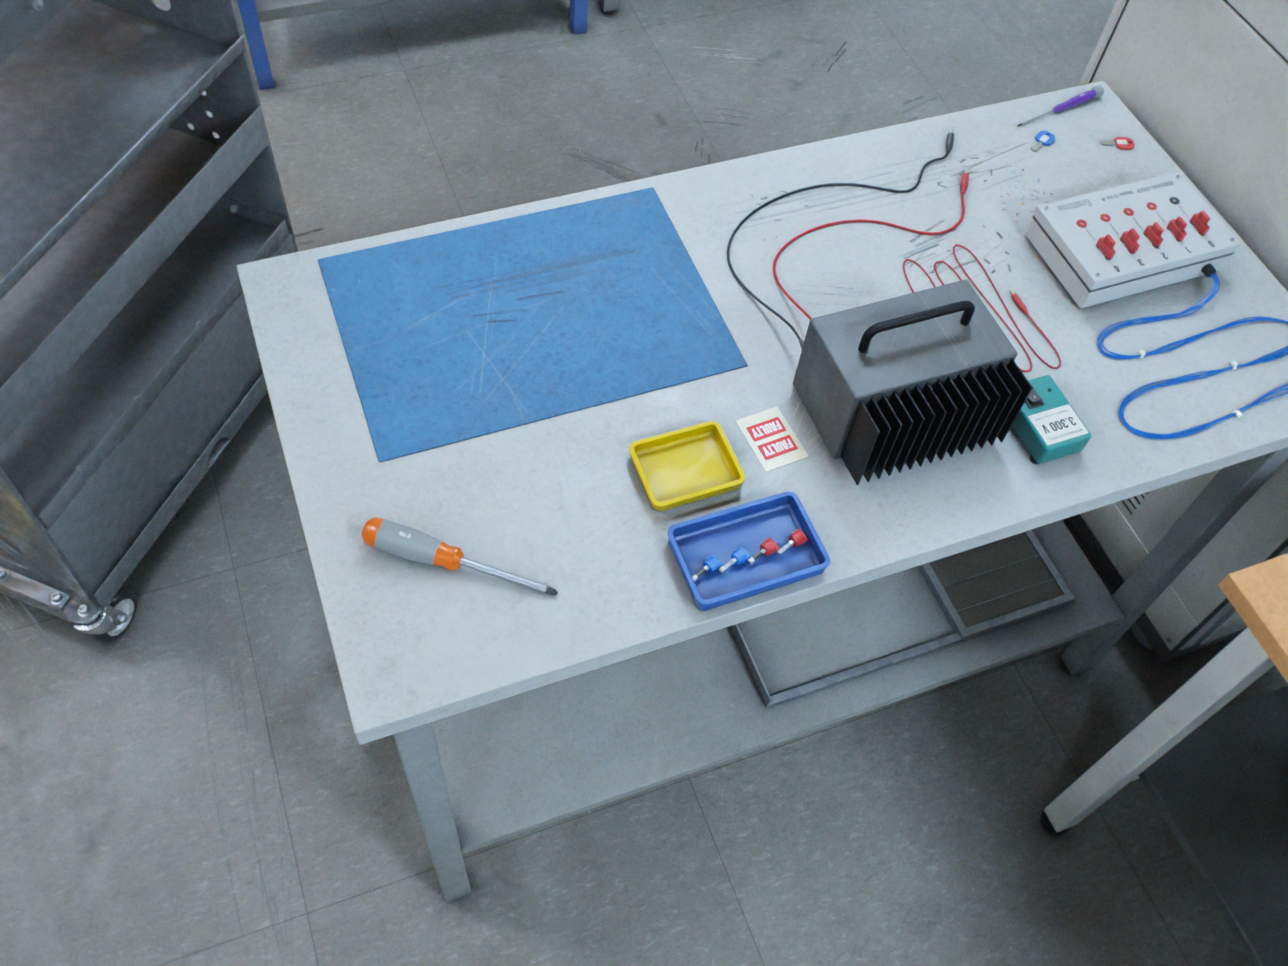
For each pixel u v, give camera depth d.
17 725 1.846
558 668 1.102
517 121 2.706
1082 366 1.353
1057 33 3.034
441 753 1.622
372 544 1.137
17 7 1.260
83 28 1.685
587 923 1.739
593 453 1.239
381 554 1.155
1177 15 1.543
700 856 1.805
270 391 1.255
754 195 1.473
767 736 1.668
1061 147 1.564
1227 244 1.407
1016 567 1.835
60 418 1.744
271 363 1.276
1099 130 1.589
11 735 1.836
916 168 1.522
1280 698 1.723
